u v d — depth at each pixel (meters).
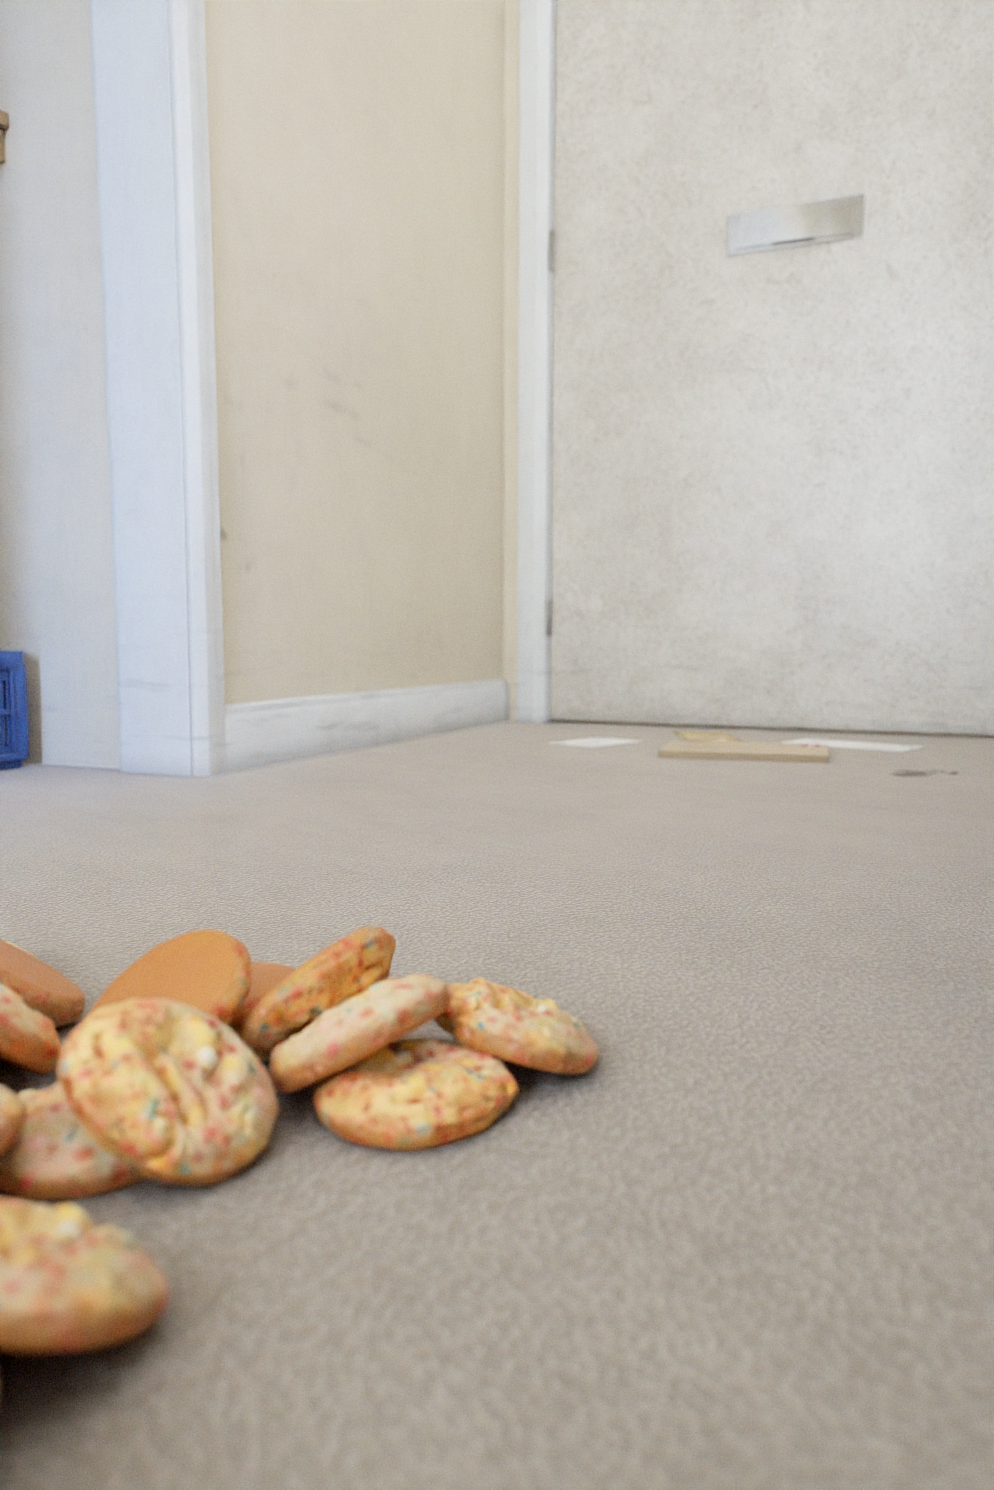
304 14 1.743
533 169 2.388
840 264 2.178
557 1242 0.377
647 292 2.330
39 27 1.584
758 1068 0.527
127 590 1.579
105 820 1.204
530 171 2.391
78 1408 0.300
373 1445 0.285
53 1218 0.341
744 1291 0.351
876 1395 0.305
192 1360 0.318
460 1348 0.323
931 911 0.823
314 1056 0.454
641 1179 0.420
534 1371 0.313
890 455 2.171
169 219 1.495
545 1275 0.358
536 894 0.870
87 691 1.661
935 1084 0.510
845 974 0.671
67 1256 0.310
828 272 2.188
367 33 1.908
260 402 1.675
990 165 2.064
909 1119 0.474
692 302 2.296
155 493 1.544
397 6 1.995
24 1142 0.411
